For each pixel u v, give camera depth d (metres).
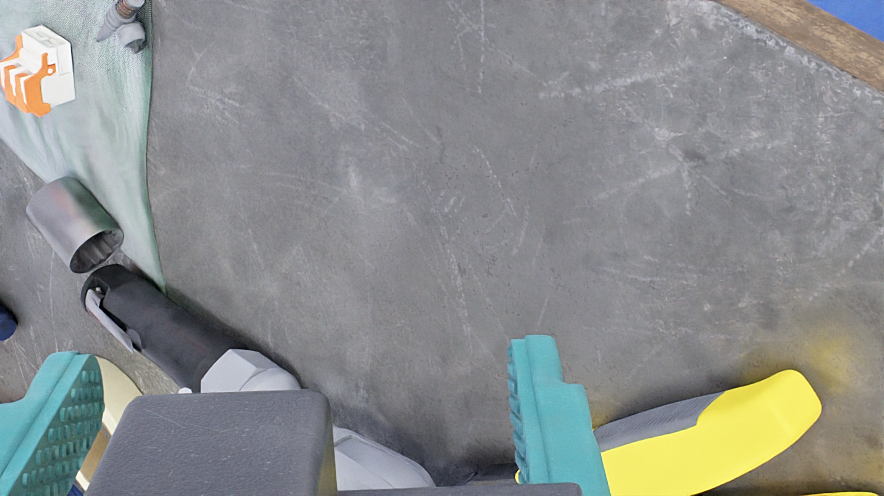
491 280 0.455
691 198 0.375
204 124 0.551
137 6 0.535
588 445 0.228
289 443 0.167
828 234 0.346
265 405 0.178
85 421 0.268
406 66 0.442
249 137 0.530
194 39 0.530
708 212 0.372
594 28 0.375
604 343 0.426
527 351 0.267
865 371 0.355
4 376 0.861
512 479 0.463
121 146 0.610
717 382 0.397
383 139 0.467
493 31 0.405
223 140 0.545
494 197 0.436
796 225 0.352
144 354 0.609
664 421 0.391
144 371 0.697
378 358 0.527
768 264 0.364
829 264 0.349
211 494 0.156
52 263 0.728
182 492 0.157
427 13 0.424
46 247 0.725
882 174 0.327
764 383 0.366
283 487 0.157
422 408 0.519
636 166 0.385
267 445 0.167
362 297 0.518
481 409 0.490
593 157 0.396
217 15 0.511
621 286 0.410
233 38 0.510
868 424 0.362
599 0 0.370
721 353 0.391
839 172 0.336
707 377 0.399
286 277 0.553
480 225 0.447
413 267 0.485
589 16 0.375
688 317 0.394
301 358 0.571
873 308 0.345
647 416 0.407
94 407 0.275
